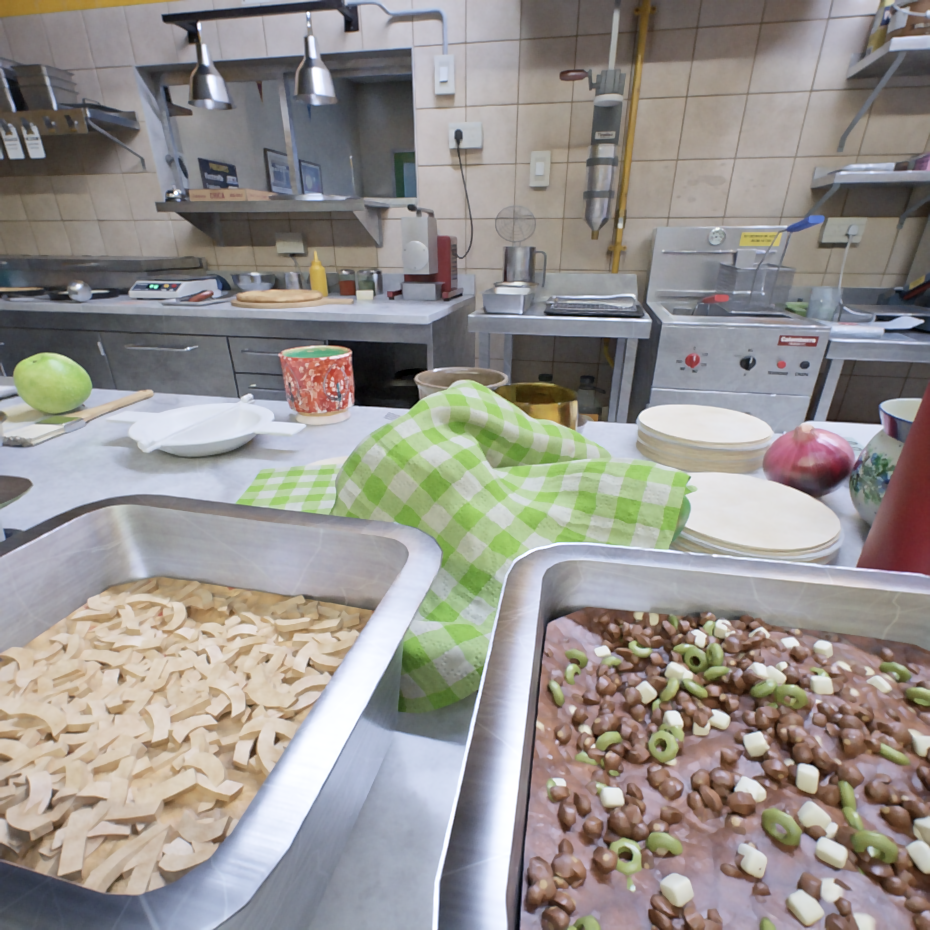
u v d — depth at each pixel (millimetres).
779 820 124
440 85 1979
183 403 741
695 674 180
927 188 1847
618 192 2042
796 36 1748
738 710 163
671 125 1918
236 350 1895
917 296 1792
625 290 2096
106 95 2274
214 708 178
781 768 137
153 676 195
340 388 641
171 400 755
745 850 122
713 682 175
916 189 1854
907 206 1879
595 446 444
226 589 245
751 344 1505
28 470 523
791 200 1941
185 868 127
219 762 155
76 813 140
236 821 143
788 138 1866
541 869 118
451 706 259
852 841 120
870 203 1897
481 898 98
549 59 1908
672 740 151
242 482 499
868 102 1676
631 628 197
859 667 170
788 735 148
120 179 2420
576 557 203
